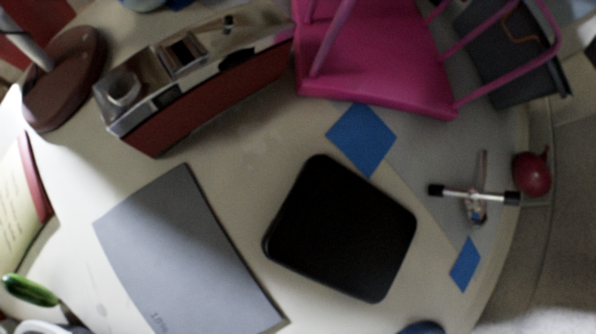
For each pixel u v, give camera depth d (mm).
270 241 130
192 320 120
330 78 147
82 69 117
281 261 129
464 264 167
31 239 98
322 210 138
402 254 144
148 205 128
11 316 71
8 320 63
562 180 147
